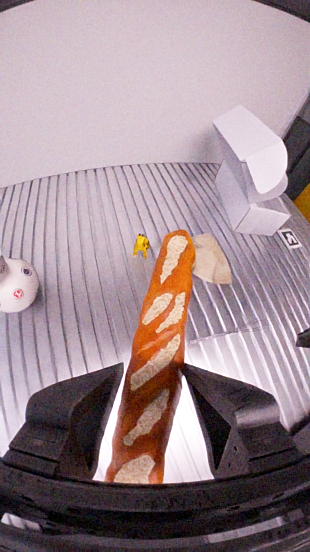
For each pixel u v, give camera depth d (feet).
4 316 1.000
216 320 1.244
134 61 0.983
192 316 1.231
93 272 1.260
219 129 1.253
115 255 1.351
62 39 0.674
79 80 0.992
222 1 0.606
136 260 1.360
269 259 1.596
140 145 1.744
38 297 1.107
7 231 1.289
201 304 1.282
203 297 1.309
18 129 1.121
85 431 0.240
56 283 1.175
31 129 1.178
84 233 1.397
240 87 1.344
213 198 1.858
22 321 1.018
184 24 0.770
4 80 0.741
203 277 1.379
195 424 0.945
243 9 0.656
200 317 1.237
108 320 1.140
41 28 0.552
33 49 0.654
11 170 1.408
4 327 0.969
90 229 1.424
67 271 1.229
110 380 0.314
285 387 1.083
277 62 1.091
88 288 1.241
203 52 1.000
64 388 0.219
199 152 2.033
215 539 0.536
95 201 1.575
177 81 1.217
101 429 0.252
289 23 0.717
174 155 1.985
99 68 0.959
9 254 1.210
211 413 0.288
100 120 1.367
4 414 0.748
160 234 1.508
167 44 0.905
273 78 1.256
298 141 4.022
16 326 0.992
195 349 1.131
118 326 1.123
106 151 1.679
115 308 1.172
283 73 1.199
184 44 0.922
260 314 1.319
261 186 1.025
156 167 2.028
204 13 0.697
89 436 0.233
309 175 4.116
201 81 1.250
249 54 1.028
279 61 1.079
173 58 1.020
